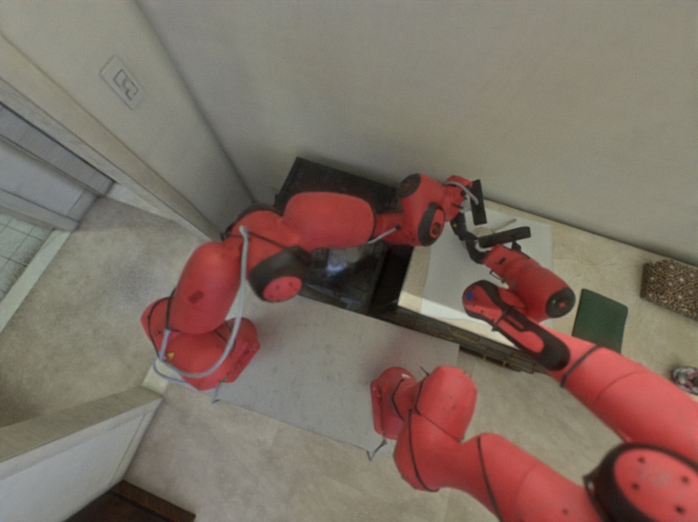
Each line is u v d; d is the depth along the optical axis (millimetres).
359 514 1389
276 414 852
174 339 551
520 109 620
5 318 1666
